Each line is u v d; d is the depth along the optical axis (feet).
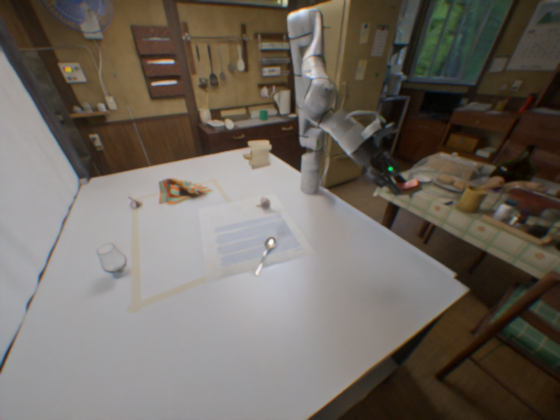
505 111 8.031
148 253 2.703
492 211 3.338
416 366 3.772
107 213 3.462
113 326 1.958
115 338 1.871
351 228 2.992
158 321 1.984
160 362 1.711
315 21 2.171
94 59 5.570
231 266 2.492
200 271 2.447
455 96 8.965
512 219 3.036
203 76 6.899
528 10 7.169
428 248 6.070
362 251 2.631
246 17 6.673
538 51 7.217
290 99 8.701
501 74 8.080
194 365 1.687
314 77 1.888
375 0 5.842
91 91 5.837
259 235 2.921
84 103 5.715
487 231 3.138
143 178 4.493
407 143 10.665
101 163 6.731
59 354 1.779
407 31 9.812
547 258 2.685
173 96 6.779
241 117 7.676
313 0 7.259
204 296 2.184
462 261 5.656
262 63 7.547
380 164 1.854
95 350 1.796
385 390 3.512
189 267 2.499
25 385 1.611
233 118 7.566
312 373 1.623
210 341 1.830
